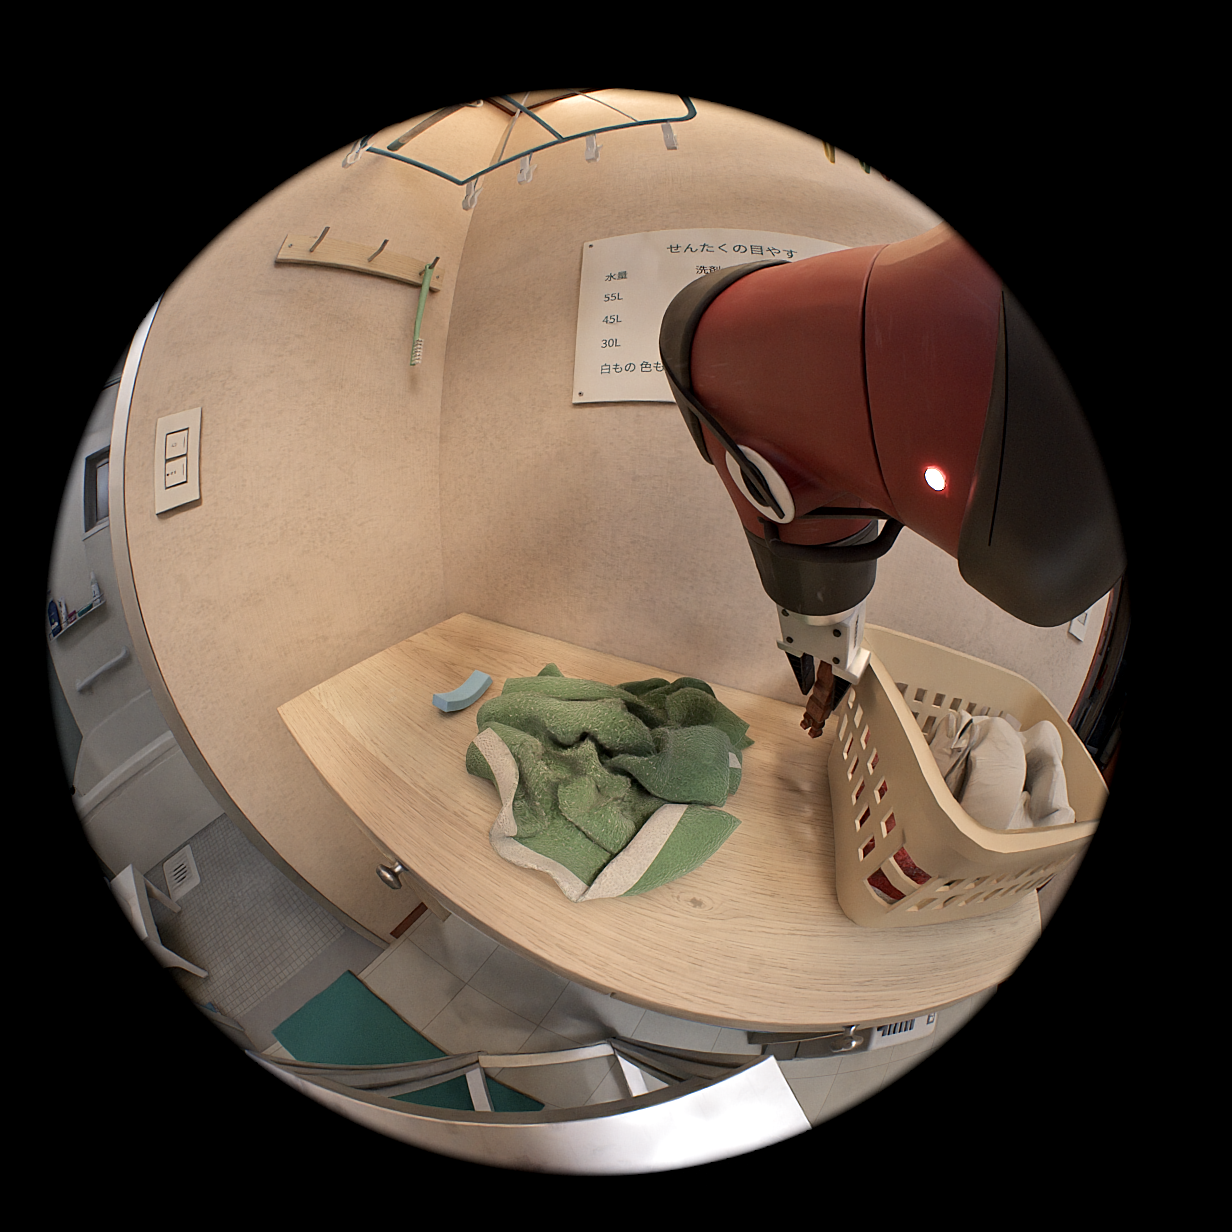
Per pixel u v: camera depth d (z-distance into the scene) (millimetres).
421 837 220
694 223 200
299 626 382
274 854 322
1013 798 80
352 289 230
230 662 279
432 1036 338
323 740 293
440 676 435
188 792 548
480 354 423
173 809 448
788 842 223
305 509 347
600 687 352
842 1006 74
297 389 258
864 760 204
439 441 525
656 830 214
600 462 420
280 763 362
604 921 174
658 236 228
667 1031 417
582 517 462
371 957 510
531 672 462
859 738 226
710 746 278
